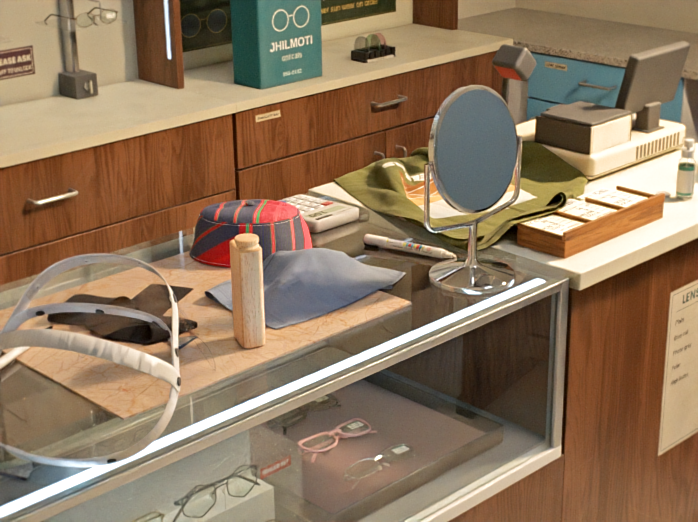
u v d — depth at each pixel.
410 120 3.867
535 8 4.676
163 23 3.484
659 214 2.100
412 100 3.851
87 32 3.483
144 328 1.691
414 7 4.329
